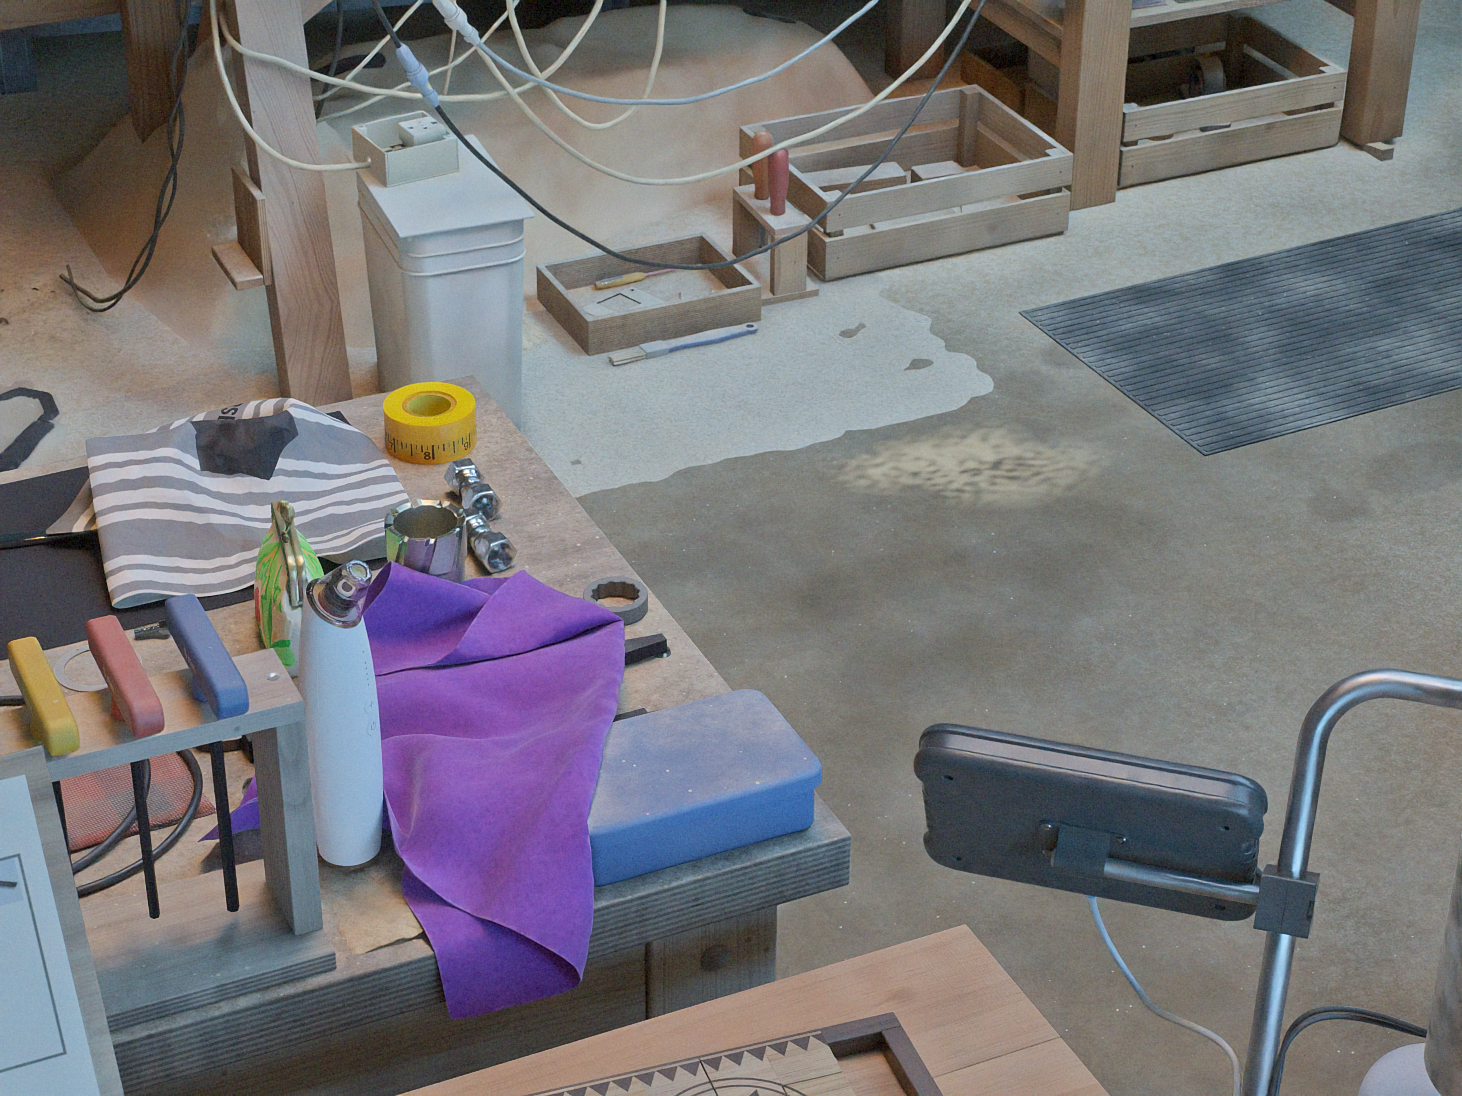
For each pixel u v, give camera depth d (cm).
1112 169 429.1
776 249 398.4
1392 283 409.2
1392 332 396.2
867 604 336.6
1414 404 379.2
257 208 359.7
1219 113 436.6
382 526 185.4
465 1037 157.7
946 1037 146.4
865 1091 142.1
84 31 463.1
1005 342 393.5
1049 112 449.7
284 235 363.6
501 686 170.2
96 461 185.9
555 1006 159.5
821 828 161.3
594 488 359.0
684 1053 145.3
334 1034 153.5
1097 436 371.3
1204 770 230.1
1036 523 352.6
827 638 330.4
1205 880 234.7
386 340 366.1
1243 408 377.3
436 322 351.1
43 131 452.4
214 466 188.8
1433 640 330.9
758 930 162.8
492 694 169.9
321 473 192.5
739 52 442.7
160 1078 148.0
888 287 407.6
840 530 350.8
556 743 159.9
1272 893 231.3
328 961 150.2
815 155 430.8
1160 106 431.1
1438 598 338.6
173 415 374.2
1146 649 328.9
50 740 136.6
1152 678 323.9
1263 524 352.8
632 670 174.7
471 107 423.3
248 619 179.2
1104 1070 268.3
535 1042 160.1
